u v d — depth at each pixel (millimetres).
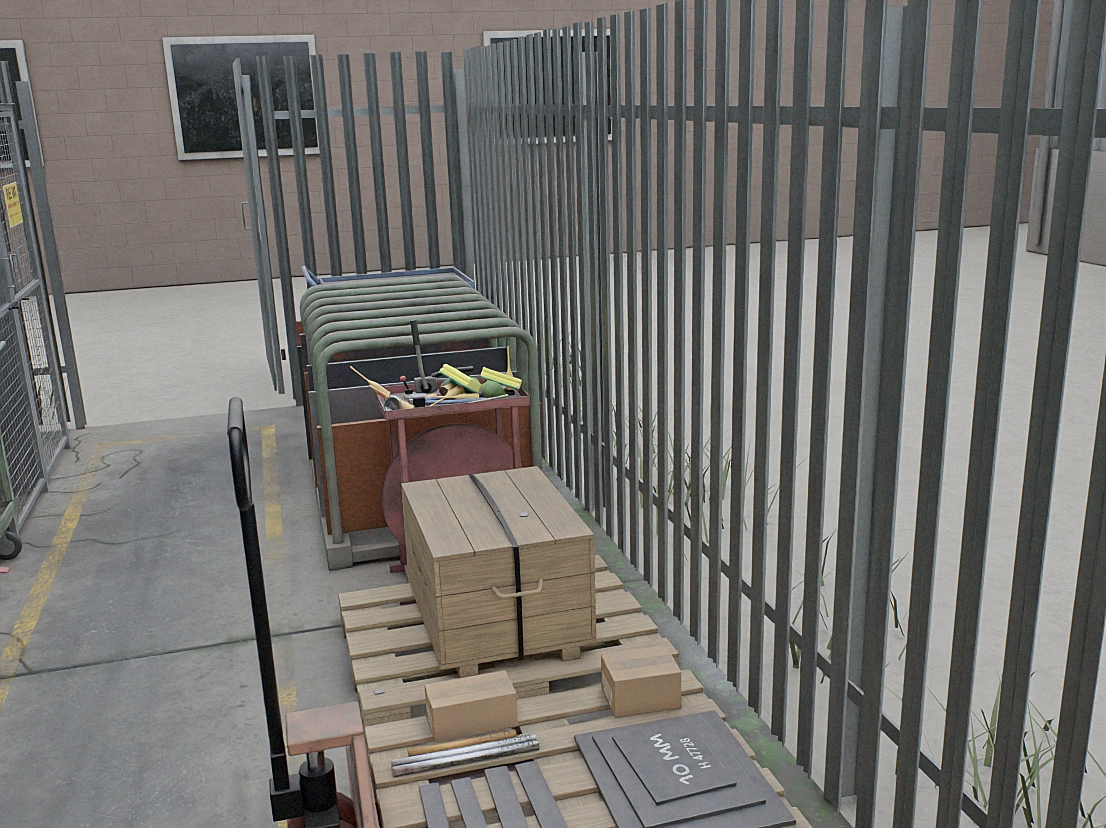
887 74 2311
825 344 2521
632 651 3149
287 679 3543
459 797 2694
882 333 2491
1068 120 1693
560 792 2716
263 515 4955
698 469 3393
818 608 2710
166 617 4000
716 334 3142
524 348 4547
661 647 3166
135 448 5988
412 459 4071
